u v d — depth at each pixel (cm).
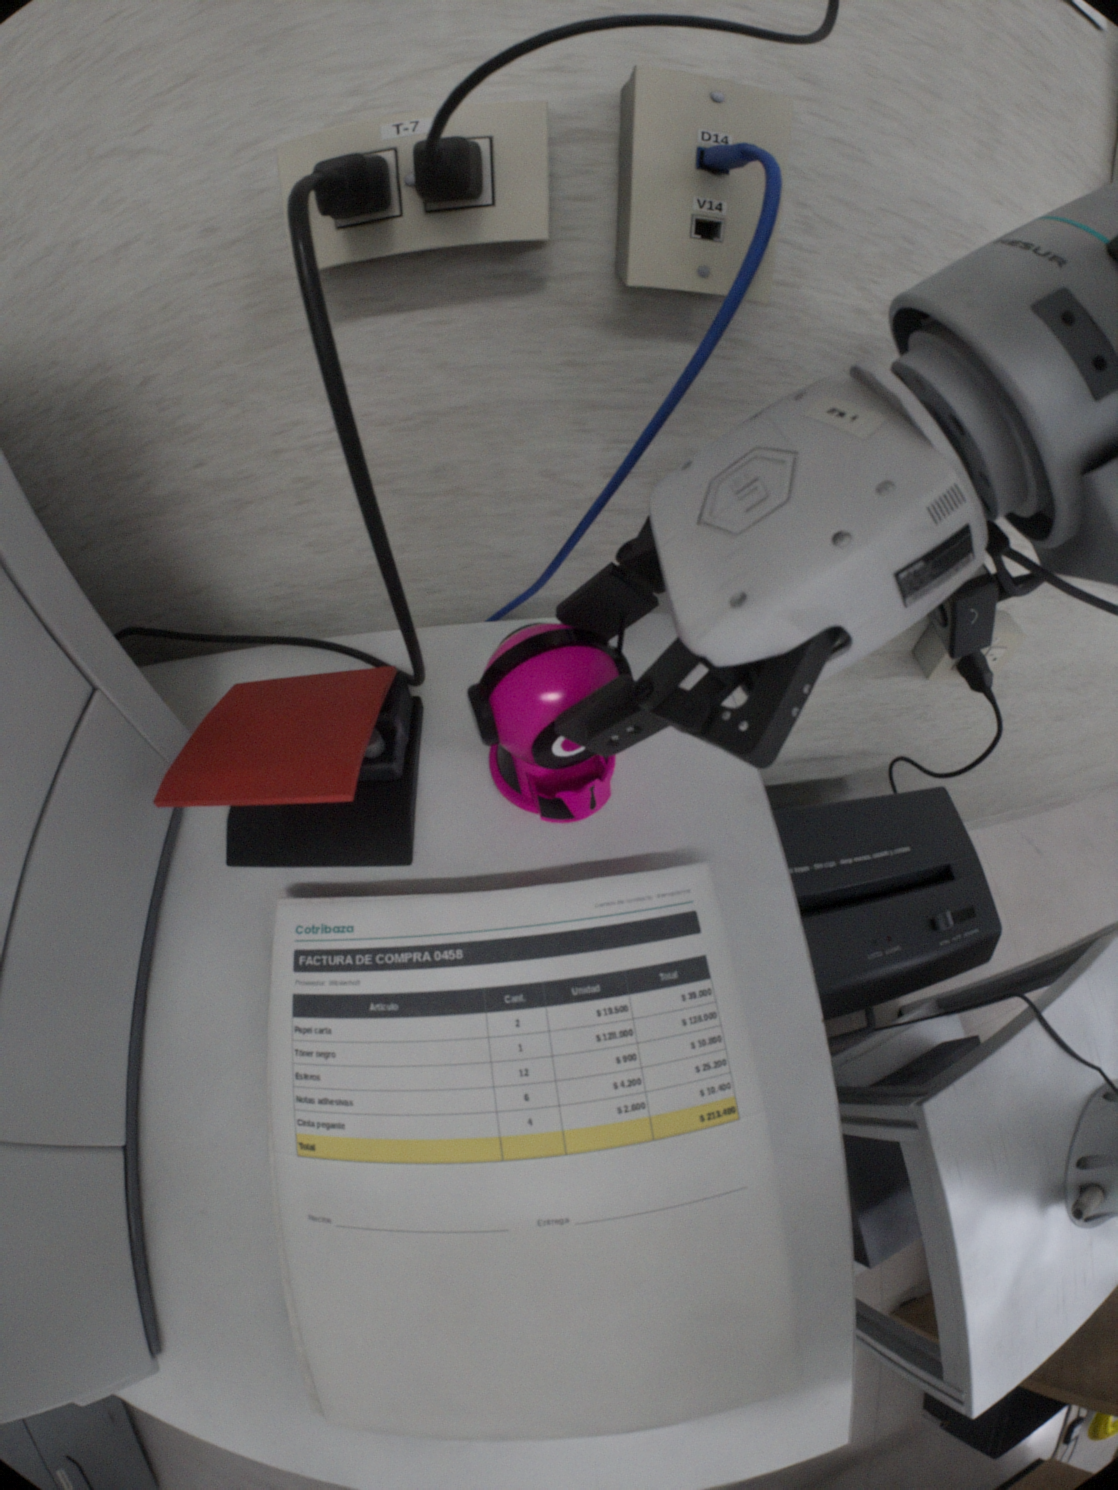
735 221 14.1
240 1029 19.8
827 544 11.8
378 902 22.6
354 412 24.5
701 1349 10.3
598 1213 14.8
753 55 7.3
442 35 6.8
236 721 22.7
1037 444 7.7
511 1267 13.3
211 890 24.0
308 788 19.1
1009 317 6.4
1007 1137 22.6
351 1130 16.5
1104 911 81.5
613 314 21.2
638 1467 6.1
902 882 48.3
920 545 10.7
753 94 8.2
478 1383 9.4
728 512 15.1
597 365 23.8
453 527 32.2
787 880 24.7
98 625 19.0
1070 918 82.5
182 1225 13.0
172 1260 11.5
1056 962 42.1
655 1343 10.7
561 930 22.0
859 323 20.3
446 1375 9.5
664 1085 17.9
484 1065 18.5
